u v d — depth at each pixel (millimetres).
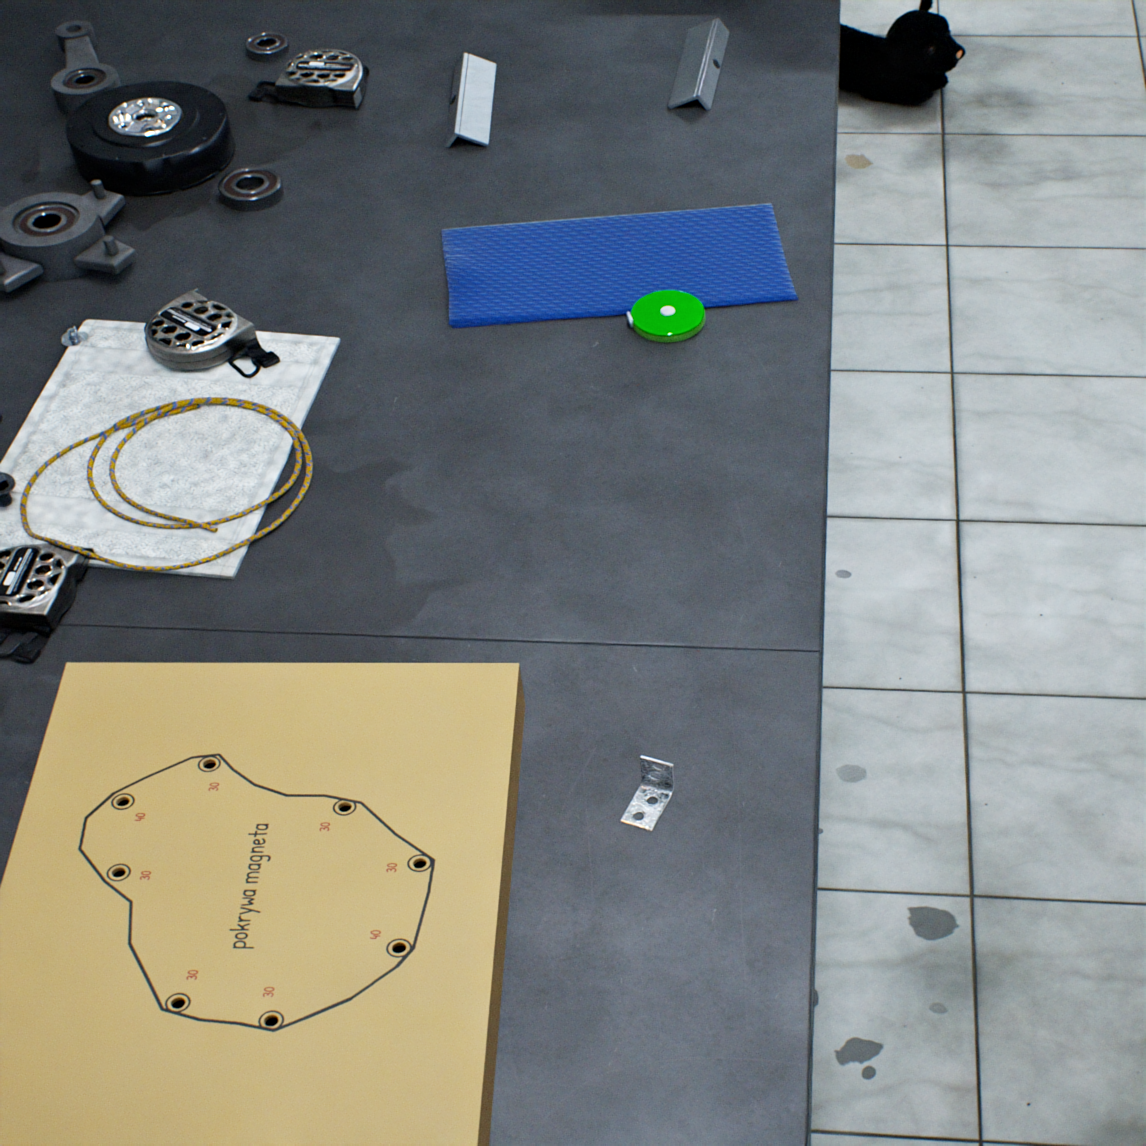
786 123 1536
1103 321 2640
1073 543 2361
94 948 990
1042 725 2174
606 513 1249
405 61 1624
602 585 1206
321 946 984
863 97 3033
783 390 1321
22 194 1520
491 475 1278
